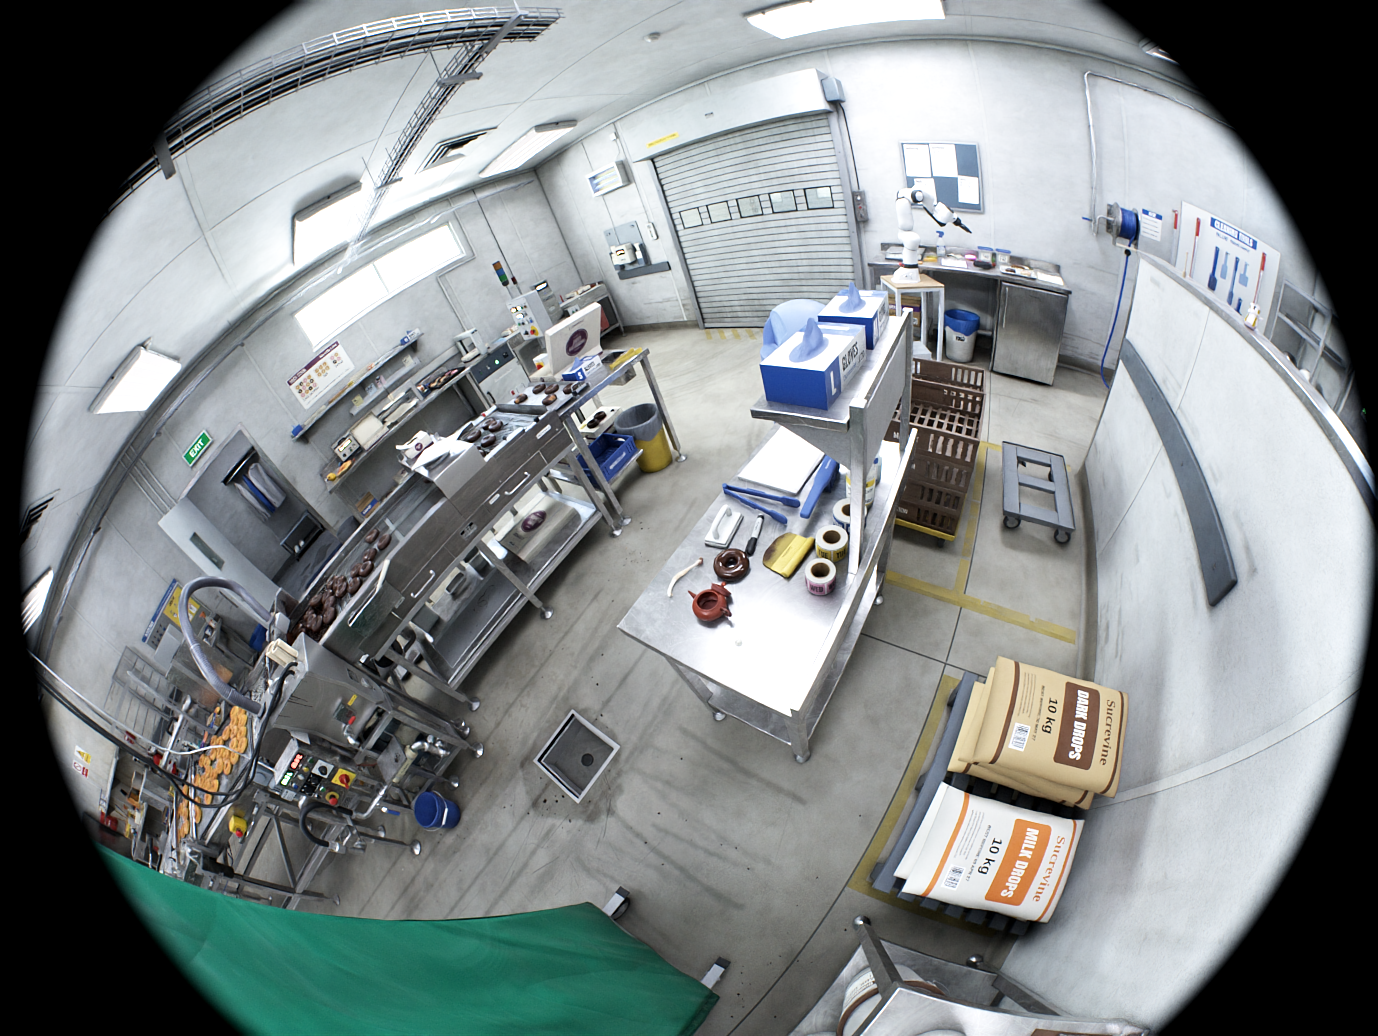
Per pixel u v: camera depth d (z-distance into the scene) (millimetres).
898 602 1673
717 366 3761
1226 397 384
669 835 1274
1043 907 476
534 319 2391
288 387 2496
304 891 909
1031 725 739
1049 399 2250
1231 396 360
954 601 1581
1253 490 301
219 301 1162
